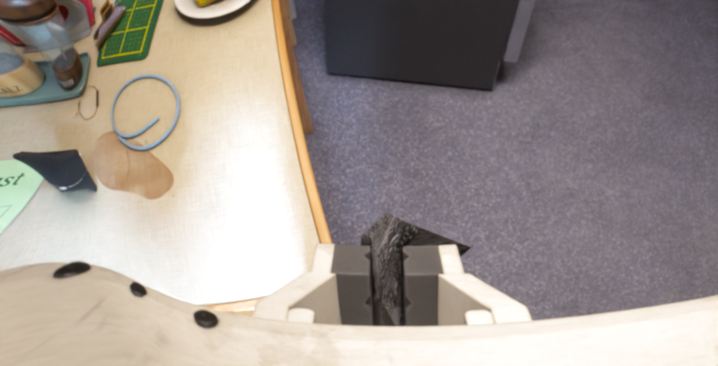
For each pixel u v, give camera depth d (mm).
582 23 2053
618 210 1478
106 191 385
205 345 62
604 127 1693
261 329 73
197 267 393
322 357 71
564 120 1672
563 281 1283
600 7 2162
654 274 1355
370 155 1403
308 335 76
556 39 1944
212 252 411
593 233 1405
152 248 380
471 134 1543
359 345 76
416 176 1395
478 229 1331
